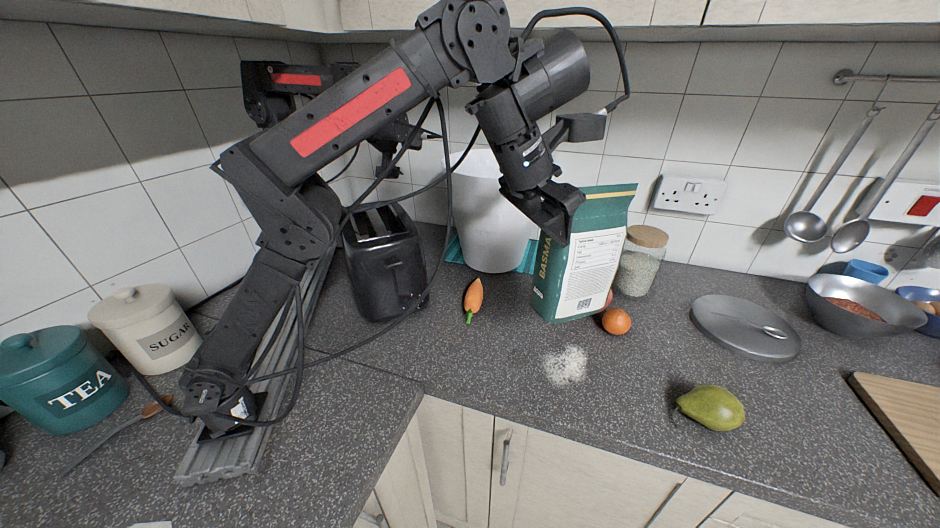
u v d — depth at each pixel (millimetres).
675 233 886
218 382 393
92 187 549
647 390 559
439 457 778
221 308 730
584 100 789
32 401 435
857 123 656
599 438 492
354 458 457
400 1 530
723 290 814
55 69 488
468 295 722
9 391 419
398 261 610
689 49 679
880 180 682
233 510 401
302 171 294
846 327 644
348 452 463
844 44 605
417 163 1027
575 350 635
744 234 832
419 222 1140
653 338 667
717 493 510
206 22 463
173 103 634
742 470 449
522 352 630
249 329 372
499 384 566
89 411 483
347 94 270
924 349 648
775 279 859
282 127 273
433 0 515
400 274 651
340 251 958
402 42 261
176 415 508
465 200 728
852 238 721
